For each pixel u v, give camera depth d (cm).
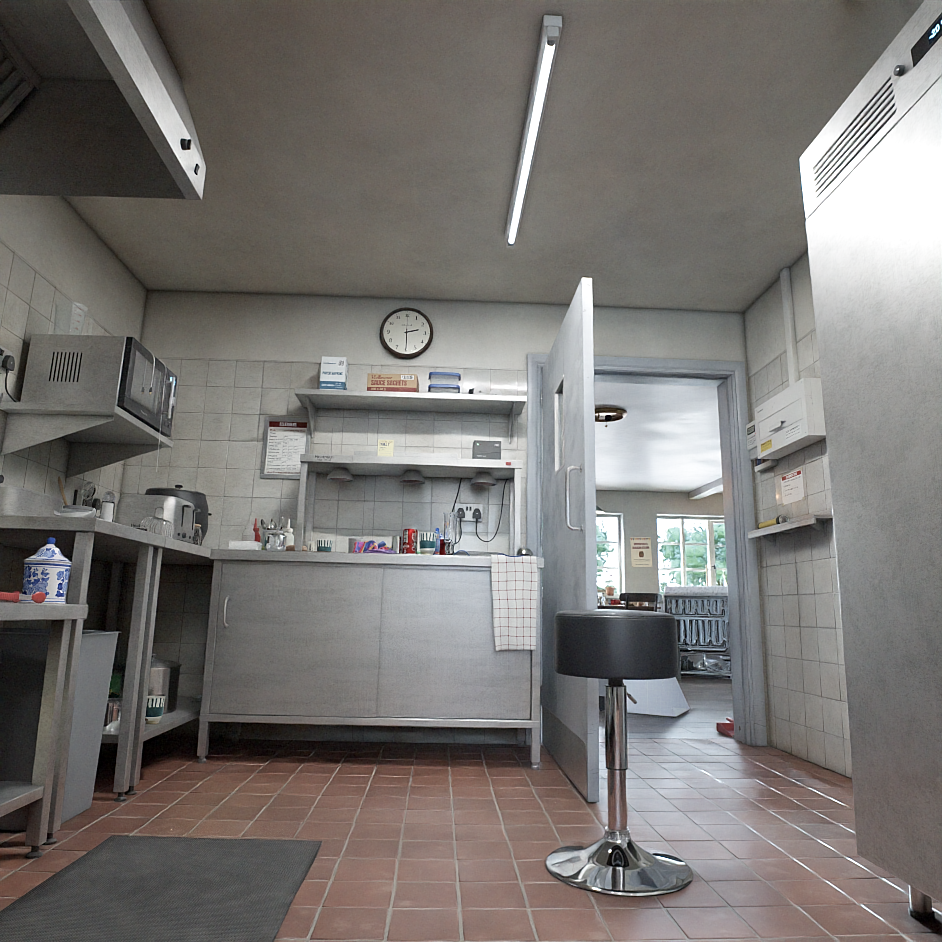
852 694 160.3
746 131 247.4
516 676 299.2
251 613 297.6
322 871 171.3
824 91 226.4
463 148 261.5
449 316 390.0
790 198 286.9
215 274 366.2
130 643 234.9
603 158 265.3
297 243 333.4
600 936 139.4
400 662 298.3
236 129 252.7
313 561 299.8
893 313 149.7
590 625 177.5
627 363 386.9
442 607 303.8
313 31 208.0
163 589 352.5
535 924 144.6
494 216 307.0
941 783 129.9
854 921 146.2
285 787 251.0
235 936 134.0
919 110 141.6
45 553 180.8
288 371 379.3
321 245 334.9
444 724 291.2
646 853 176.7
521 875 172.1
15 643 199.2
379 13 201.2
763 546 365.4
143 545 242.1
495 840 198.5
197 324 382.6
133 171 219.8
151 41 188.4
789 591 336.1
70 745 201.7
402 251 339.2
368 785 258.0
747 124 243.7
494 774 279.7
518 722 292.6
